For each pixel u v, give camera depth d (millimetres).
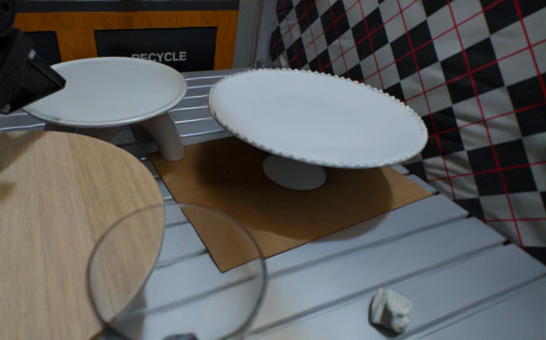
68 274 247
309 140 488
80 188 326
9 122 698
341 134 508
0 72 289
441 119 567
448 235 504
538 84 442
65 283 241
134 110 455
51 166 351
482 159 519
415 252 473
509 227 500
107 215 298
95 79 534
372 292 430
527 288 449
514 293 441
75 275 246
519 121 467
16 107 337
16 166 348
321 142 485
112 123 422
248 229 485
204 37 1072
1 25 227
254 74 645
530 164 464
